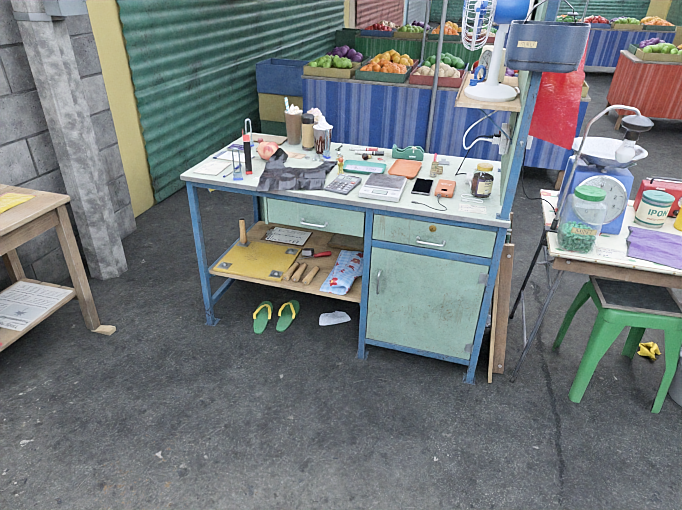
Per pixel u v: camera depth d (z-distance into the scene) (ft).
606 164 5.805
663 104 17.434
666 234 6.099
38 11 6.781
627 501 5.491
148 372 6.992
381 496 5.445
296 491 5.471
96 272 8.925
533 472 5.760
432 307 6.498
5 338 6.486
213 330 7.818
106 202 8.462
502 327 6.586
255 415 6.369
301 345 7.557
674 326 6.011
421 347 6.886
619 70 18.954
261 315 8.102
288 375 6.999
